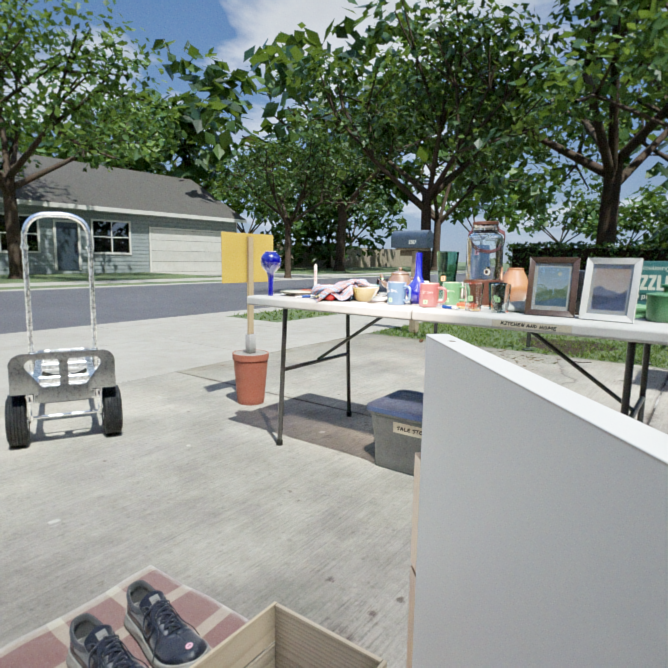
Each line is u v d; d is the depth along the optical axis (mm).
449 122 9949
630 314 1660
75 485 2101
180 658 1142
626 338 1576
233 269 3125
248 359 3186
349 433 2775
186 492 2056
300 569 1564
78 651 1132
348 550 1670
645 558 158
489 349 5431
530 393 229
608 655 175
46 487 2079
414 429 2190
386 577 1532
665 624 149
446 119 11004
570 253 8796
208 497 2017
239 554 1637
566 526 200
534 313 1853
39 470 2239
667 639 149
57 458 2372
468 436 303
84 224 3446
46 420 2903
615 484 171
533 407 226
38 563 1571
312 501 1999
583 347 5641
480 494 285
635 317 1839
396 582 1509
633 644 163
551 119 8751
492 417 269
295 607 1395
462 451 313
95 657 1100
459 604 317
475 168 12793
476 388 291
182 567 1564
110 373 2564
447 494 340
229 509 1925
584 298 1758
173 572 1539
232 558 1615
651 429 177
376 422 2303
